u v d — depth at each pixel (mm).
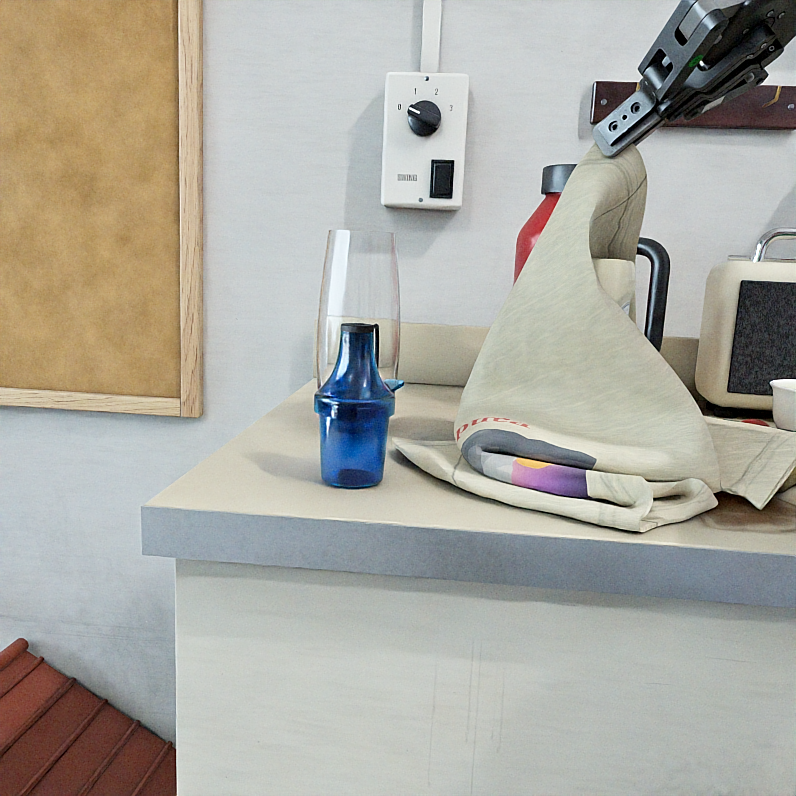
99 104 859
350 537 406
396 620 436
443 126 801
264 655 448
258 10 838
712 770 434
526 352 519
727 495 480
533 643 430
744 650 419
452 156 806
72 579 985
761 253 735
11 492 971
